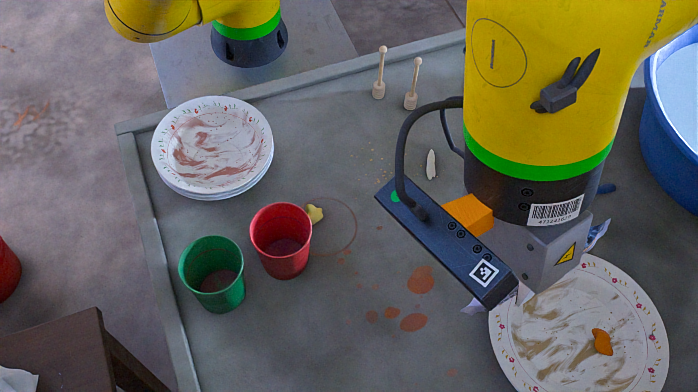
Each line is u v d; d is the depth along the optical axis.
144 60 2.062
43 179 1.810
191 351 0.767
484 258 0.402
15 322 1.587
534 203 0.411
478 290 0.394
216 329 0.783
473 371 0.766
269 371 0.758
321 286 0.818
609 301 0.797
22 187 1.794
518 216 0.425
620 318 0.787
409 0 2.253
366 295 0.813
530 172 0.388
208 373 0.754
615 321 0.789
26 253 1.687
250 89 0.970
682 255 0.859
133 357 1.018
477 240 0.411
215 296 0.721
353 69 1.001
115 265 1.677
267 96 0.975
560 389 0.733
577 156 0.376
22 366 0.800
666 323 0.807
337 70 0.996
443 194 0.898
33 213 1.751
